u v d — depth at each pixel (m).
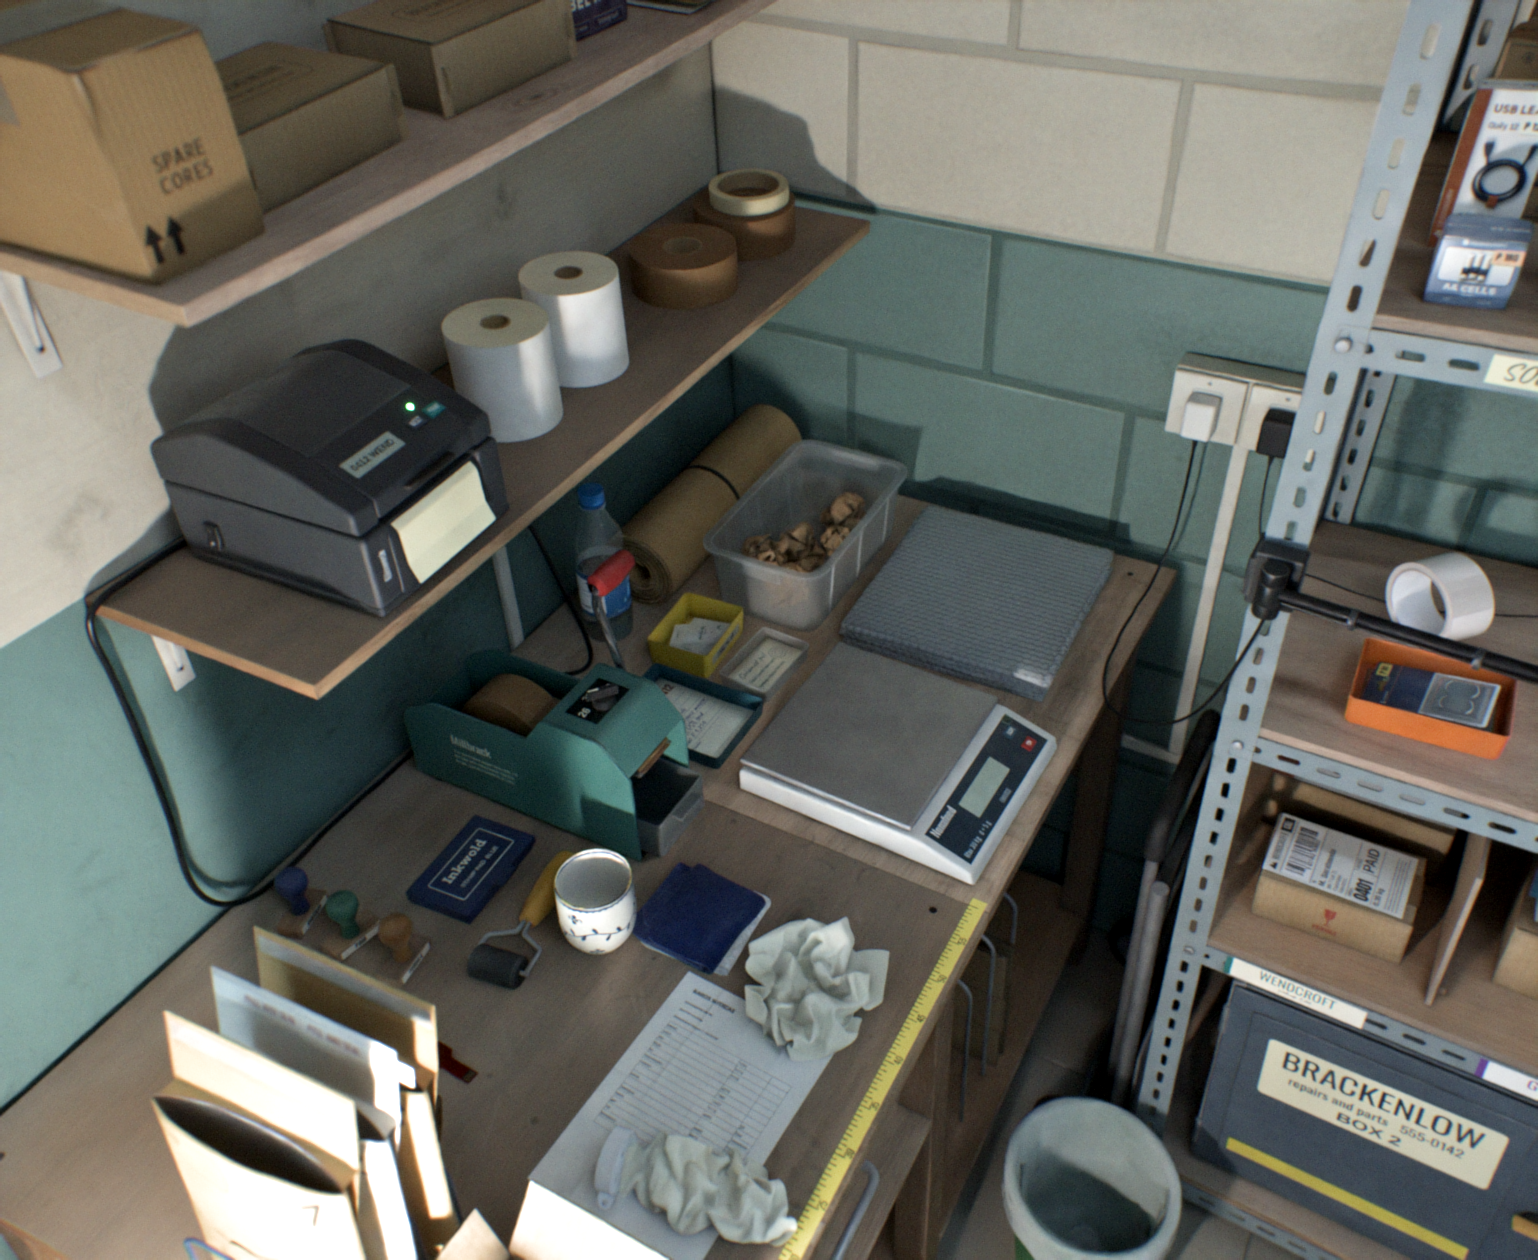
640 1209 1.191
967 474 1.963
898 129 1.717
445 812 1.543
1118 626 1.762
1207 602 1.881
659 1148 1.206
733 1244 1.167
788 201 1.697
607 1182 1.172
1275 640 1.372
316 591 1.181
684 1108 1.259
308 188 1.037
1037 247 1.716
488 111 1.163
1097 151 1.615
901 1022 1.321
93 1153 1.255
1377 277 1.133
